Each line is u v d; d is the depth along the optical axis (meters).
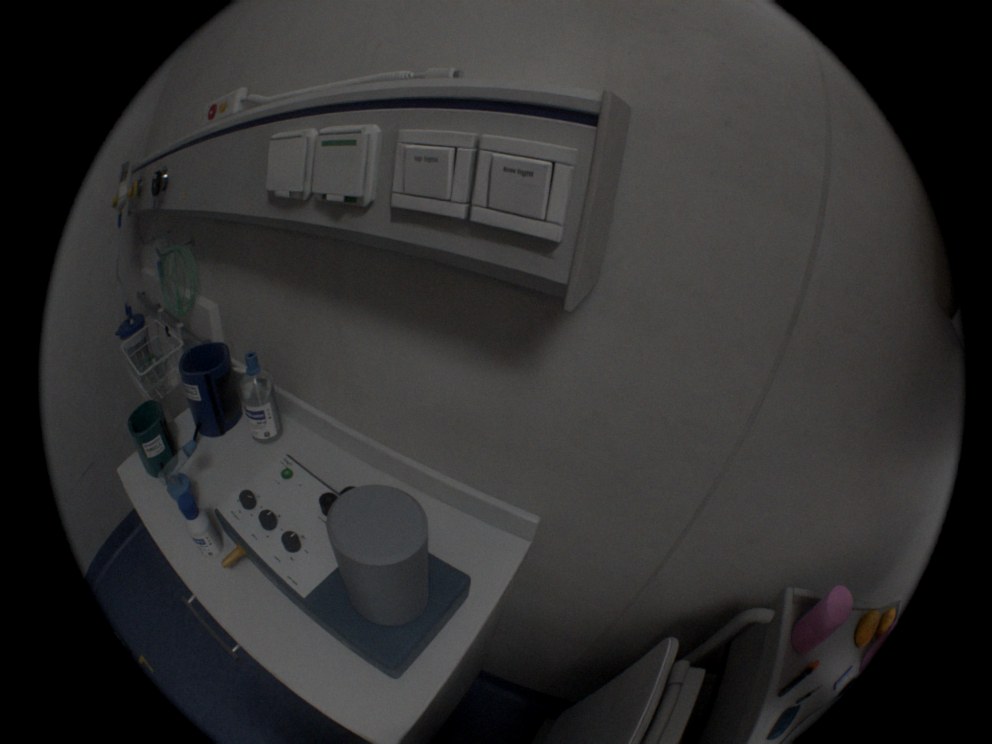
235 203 0.456
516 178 0.292
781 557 0.450
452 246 0.358
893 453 0.309
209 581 0.426
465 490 0.618
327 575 0.444
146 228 0.843
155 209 0.598
